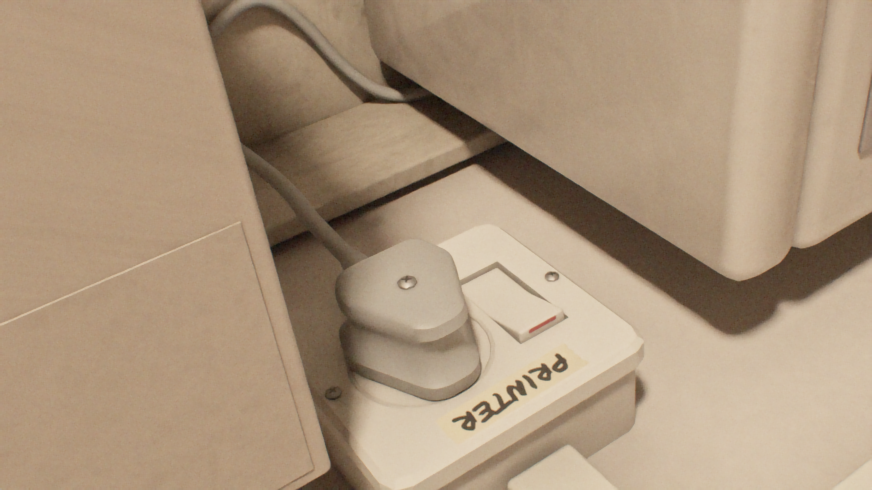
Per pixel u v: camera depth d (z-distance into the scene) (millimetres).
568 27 319
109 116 167
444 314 268
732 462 301
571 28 317
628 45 296
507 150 468
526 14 336
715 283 372
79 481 198
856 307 353
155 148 175
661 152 304
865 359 331
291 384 221
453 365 278
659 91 293
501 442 272
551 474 281
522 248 336
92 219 174
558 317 303
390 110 477
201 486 219
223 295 198
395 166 433
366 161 440
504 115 378
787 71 260
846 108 286
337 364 297
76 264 176
